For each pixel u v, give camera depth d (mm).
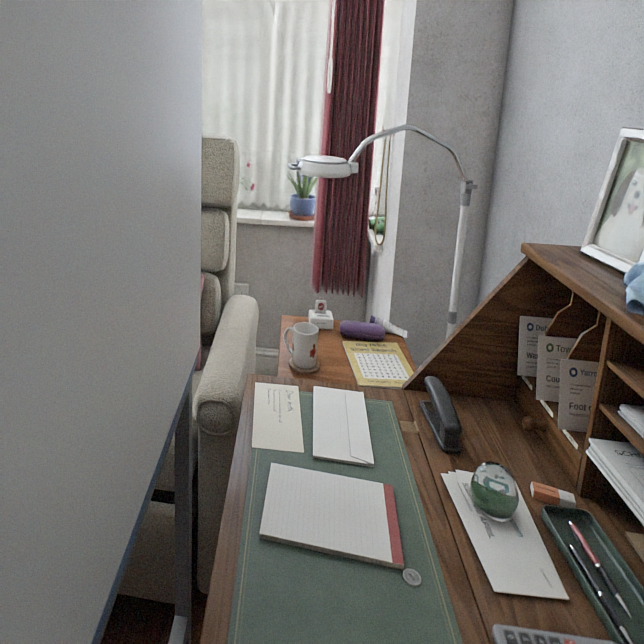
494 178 1828
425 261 1947
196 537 1726
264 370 2773
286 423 1003
